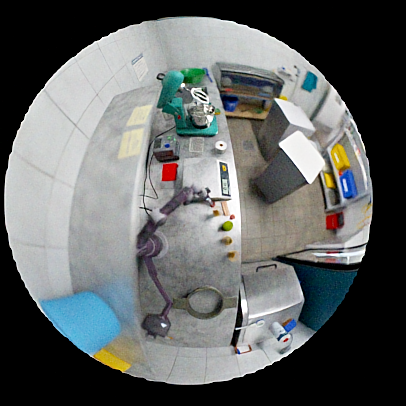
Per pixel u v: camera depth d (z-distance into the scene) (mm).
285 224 1540
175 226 813
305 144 885
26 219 146
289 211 1575
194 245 772
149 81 867
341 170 1078
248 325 549
